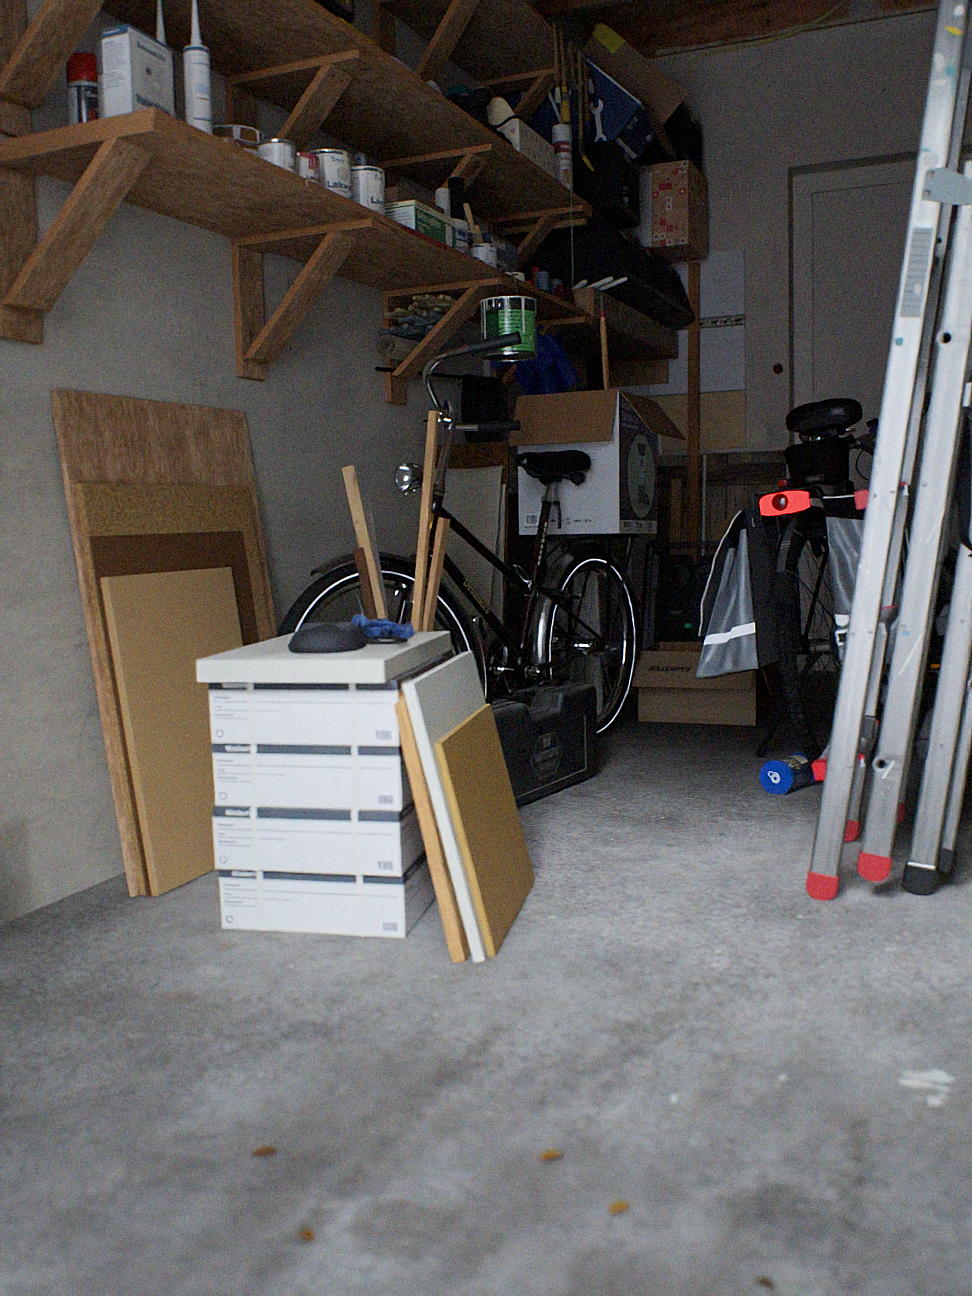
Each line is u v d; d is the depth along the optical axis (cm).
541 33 357.2
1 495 209.1
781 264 482.2
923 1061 148.9
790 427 324.6
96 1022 167.7
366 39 251.3
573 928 201.9
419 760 185.2
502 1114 139.0
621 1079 146.8
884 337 484.4
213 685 200.7
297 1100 143.6
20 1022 168.1
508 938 197.9
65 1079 150.2
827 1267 108.4
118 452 233.5
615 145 396.7
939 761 210.0
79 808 228.9
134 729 223.5
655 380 506.1
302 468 301.2
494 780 215.2
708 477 499.2
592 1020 164.6
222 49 250.3
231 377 272.1
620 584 379.2
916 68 453.3
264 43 247.9
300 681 193.7
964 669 207.0
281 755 200.1
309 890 202.0
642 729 387.5
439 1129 135.9
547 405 352.2
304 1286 107.9
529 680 337.9
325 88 260.2
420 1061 153.4
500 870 204.5
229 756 202.2
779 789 293.1
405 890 199.4
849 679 206.9
